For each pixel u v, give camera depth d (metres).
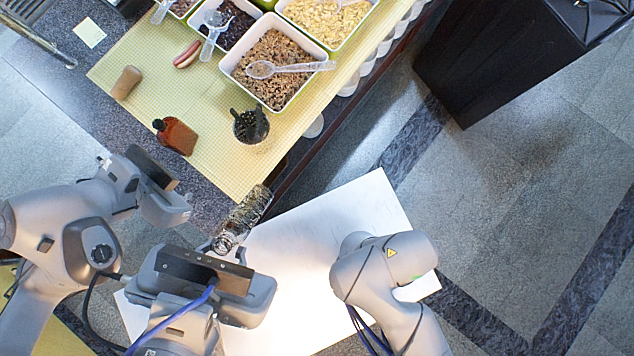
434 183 1.885
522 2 1.113
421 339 0.542
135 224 1.826
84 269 0.425
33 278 0.445
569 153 1.923
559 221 1.860
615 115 1.965
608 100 1.979
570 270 1.818
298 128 0.989
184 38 1.033
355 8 0.950
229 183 0.963
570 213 1.868
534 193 1.883
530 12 1.110
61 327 1.615
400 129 1.932
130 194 0.520
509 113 1.957
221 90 1.007
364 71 1.380
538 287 1.801
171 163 0.971
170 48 1.027
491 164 1.907
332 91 1.009
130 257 1.798
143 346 0.317
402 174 1.890
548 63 1.169
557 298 1.793
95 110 0.993
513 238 1.842
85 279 0.430
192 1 0.992
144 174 0.565
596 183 1.897
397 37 1.451
